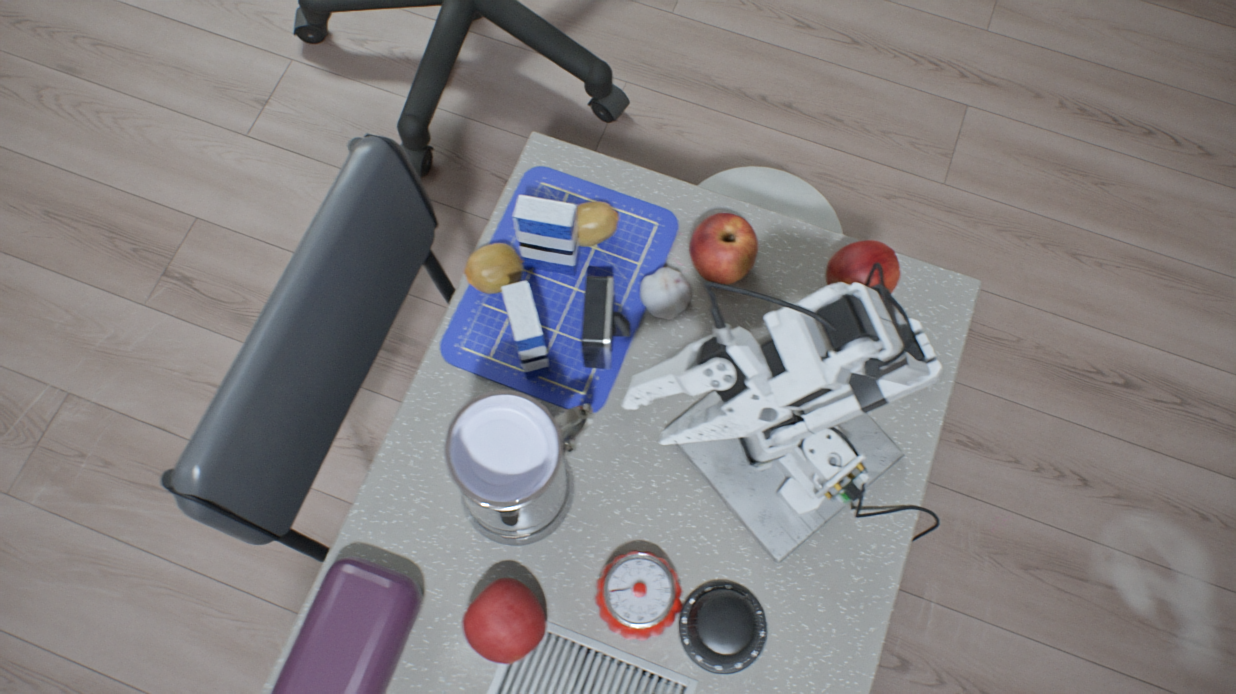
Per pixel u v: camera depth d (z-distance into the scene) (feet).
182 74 6.472
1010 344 5.825
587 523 2.930
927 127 6.367
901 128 6.362
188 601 5.255
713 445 2.977
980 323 5.872
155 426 5.604
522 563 2.886
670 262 3.244
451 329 3.140
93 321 5.833
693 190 3.343
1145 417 5.667
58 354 5.757
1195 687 5.135
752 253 3.055
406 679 2.767
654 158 6.267
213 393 5.677
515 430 2.622
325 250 2.912
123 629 5.200
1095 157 6.294
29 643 5.171
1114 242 6.075
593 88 6.071
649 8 6.694
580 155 3.389
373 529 2.919
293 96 6.416
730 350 2.084
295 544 3.456
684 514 2.942
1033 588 5.312
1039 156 6.294
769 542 2.872
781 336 2.070
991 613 5.263
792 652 2.802
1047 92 6.472
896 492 2.971
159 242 6.026
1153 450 5.597
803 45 6.593
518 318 2.770
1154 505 5.482
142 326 5.824
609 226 3.134
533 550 2.900
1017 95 6.461
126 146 6.270
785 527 2.888
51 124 6.325
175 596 5.264
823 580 2.875
